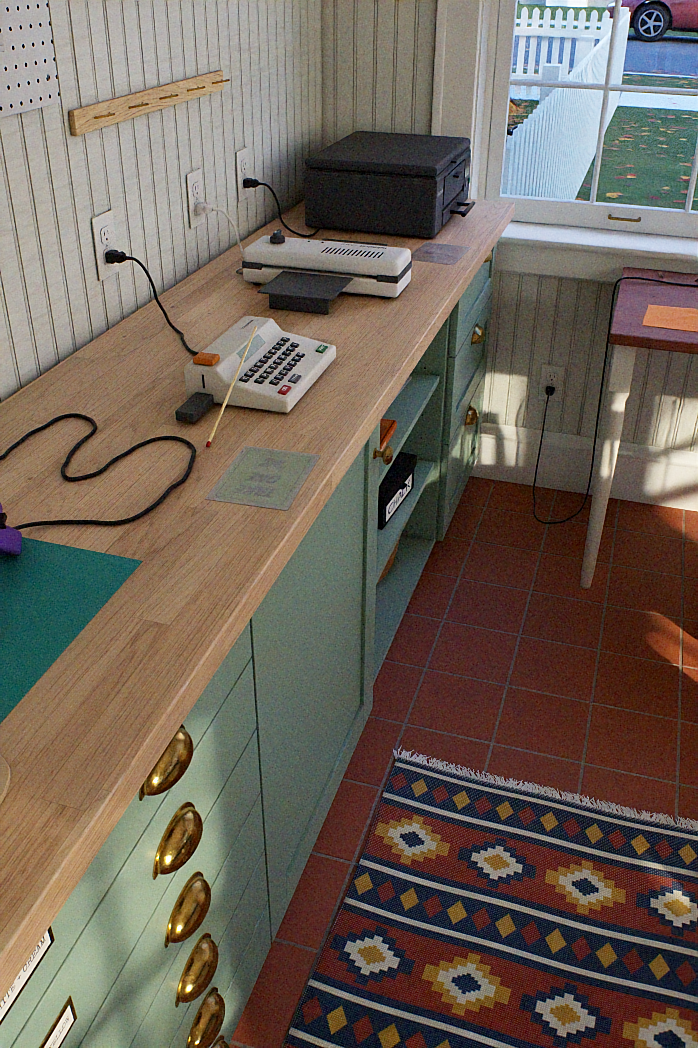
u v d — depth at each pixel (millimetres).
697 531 2828
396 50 2521
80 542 1119
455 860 1805
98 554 1095
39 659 936
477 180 2721
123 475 1258
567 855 1815
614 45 2474
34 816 769
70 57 1501
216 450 1320
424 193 2188
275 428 1379
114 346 1652
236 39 2064
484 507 2941
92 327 1707
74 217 1593
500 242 2664
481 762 2031
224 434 1362
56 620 989
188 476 1256
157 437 1341
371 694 1986
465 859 1807
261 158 2310
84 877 853
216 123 2043
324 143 2708
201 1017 1225
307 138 2588
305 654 1473
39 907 702
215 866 1201
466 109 2531
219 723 1129
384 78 2567
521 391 2916
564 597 2543
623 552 2729
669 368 2741
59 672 921
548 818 1893
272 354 1520
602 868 1789
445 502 2515
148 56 1727
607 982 1588
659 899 1729
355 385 1512
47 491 1221
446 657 2327
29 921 690
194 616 999
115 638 967
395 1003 1557
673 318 2230
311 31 2480
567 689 2230
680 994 1568
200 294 1893
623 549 2742
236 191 2203
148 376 1540
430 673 2277
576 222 2728
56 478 1250
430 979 1594
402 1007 1551
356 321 1764
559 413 2915
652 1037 1504
